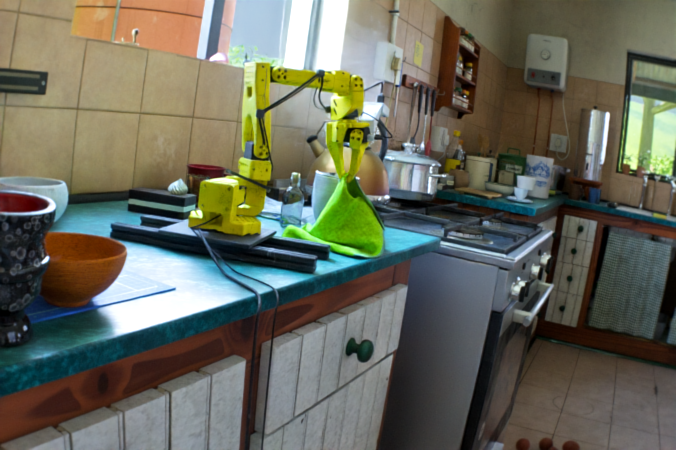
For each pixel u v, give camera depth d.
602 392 2.743
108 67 1.081
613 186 3.777
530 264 1.525
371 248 0.946
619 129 3.713
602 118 3.545
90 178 1.104
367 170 1.523
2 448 0.389
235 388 0.658
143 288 0.605
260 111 0.838
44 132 0.978
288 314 0.779
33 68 0.921
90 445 0.463
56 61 0.964
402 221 1.584
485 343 1.264
